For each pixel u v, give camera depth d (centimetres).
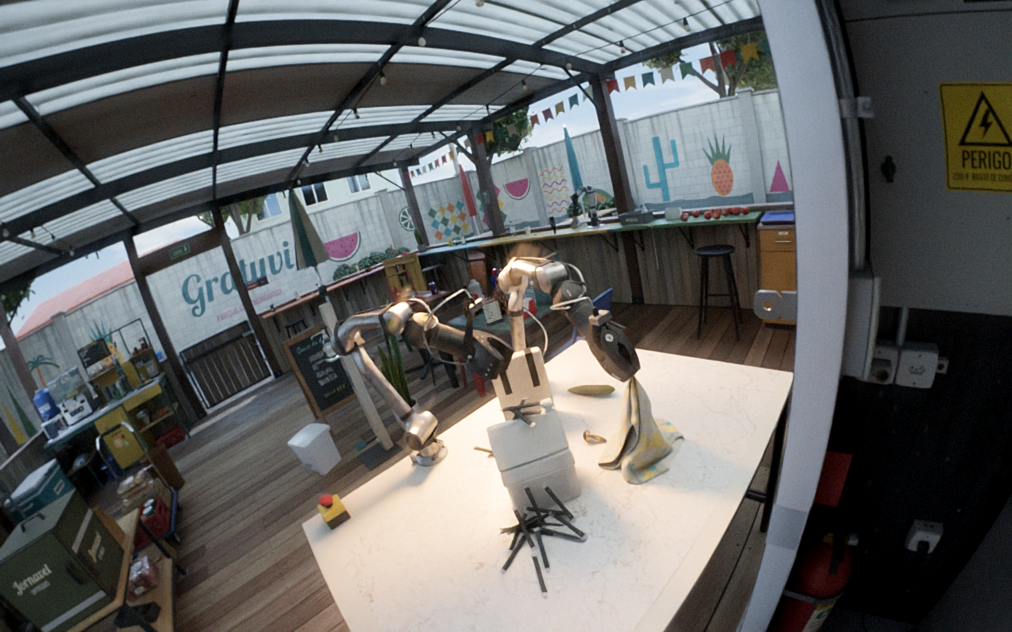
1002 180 28.1
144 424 313.3
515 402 115.7
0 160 78.9
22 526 58.6
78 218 214.1
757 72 794.8
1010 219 29.0
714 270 340.9
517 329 123.0
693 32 277.8
